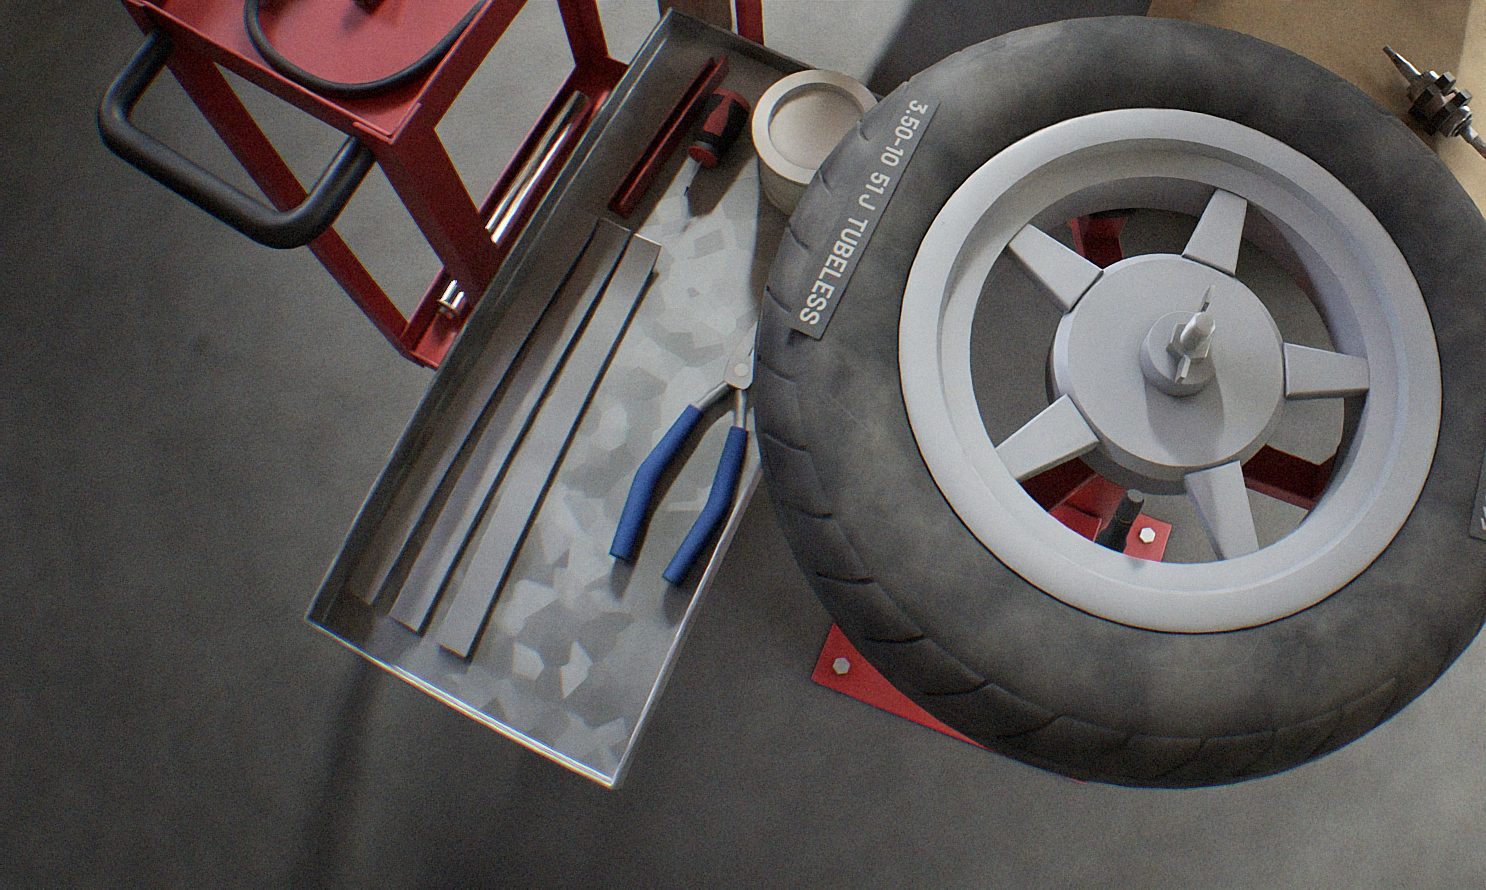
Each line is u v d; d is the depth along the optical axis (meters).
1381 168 0.665
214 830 0.890
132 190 1.191
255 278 1.198
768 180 0.788
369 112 0.612
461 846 0.977
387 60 0.631
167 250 1.174
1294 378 0.615
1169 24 0.680
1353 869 1.213
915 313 0.562
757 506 1.259
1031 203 0.623
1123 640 0.504
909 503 0.507
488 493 0.654
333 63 0.619
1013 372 1.424
